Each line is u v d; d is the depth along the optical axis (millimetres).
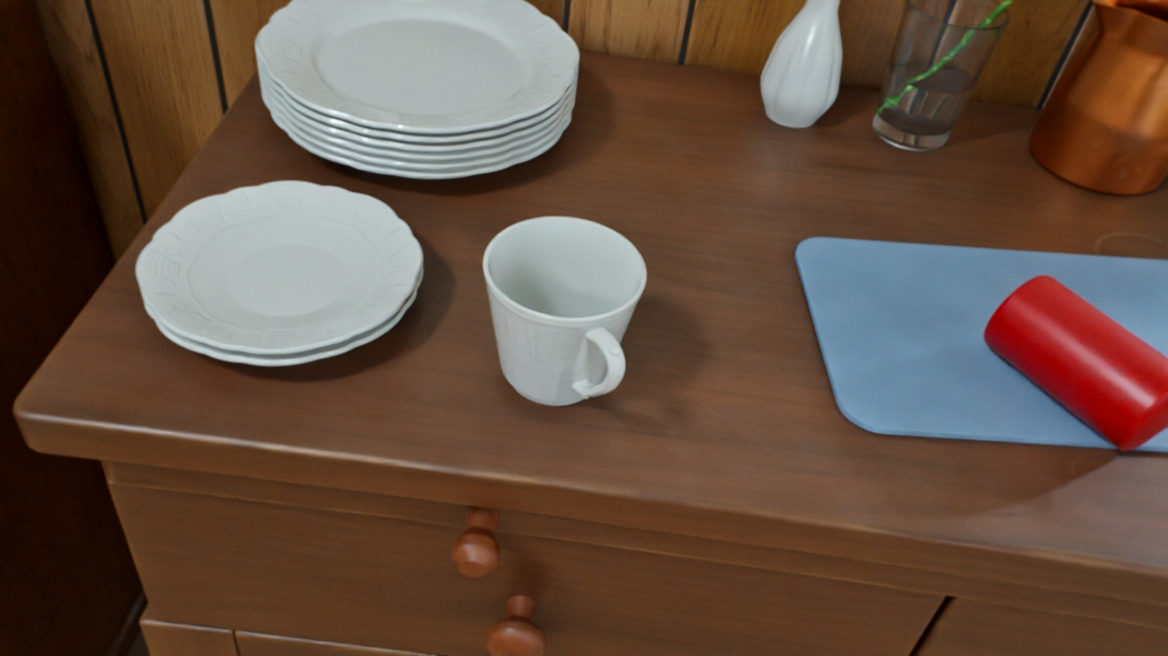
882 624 545
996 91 802
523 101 632
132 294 531
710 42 793
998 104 810
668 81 775
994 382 547
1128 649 538
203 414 475
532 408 500
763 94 734
